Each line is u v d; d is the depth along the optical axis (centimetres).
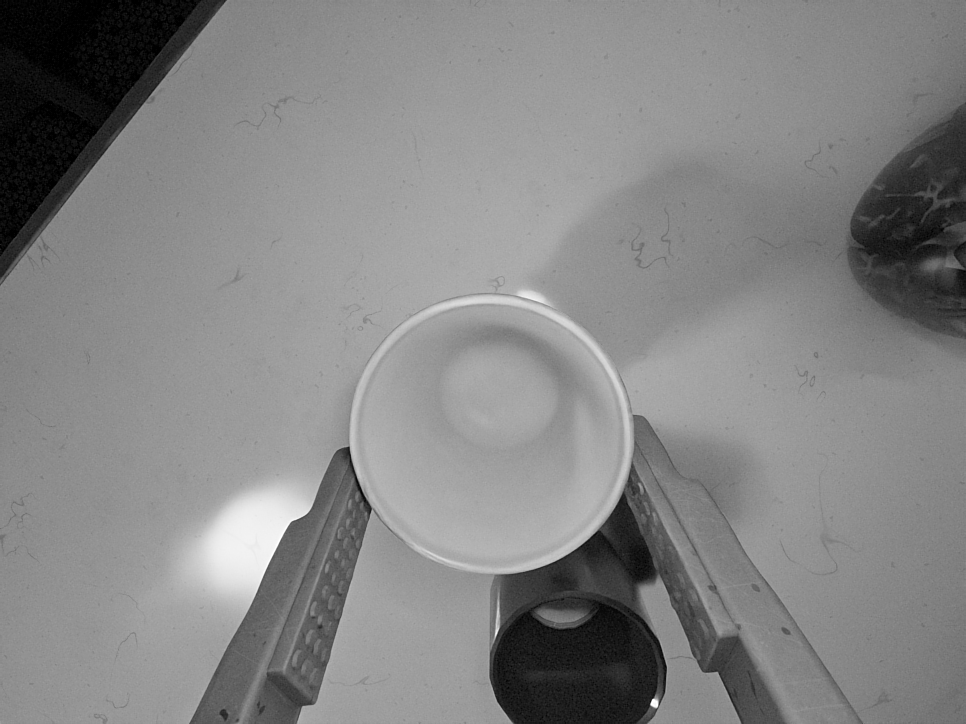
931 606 17.8
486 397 17.5
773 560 18.2
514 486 13.1
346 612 20.3
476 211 18.0
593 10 16.8
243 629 6.9
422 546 9.7
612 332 17.9
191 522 20.5
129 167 19.1
